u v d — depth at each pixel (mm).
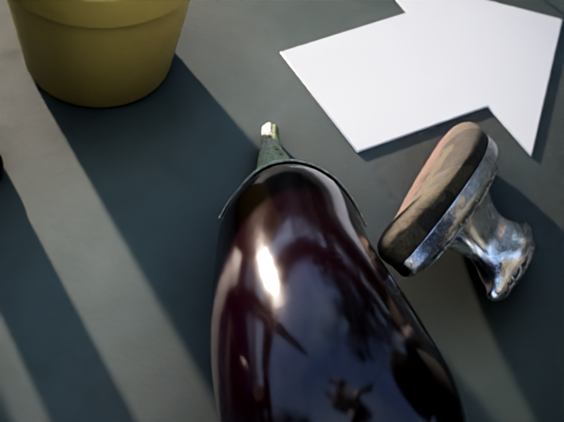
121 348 532
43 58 589
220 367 454
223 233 512
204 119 614
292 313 441
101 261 558
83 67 585
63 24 562
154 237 568
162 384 523
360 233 496
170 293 551
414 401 420
